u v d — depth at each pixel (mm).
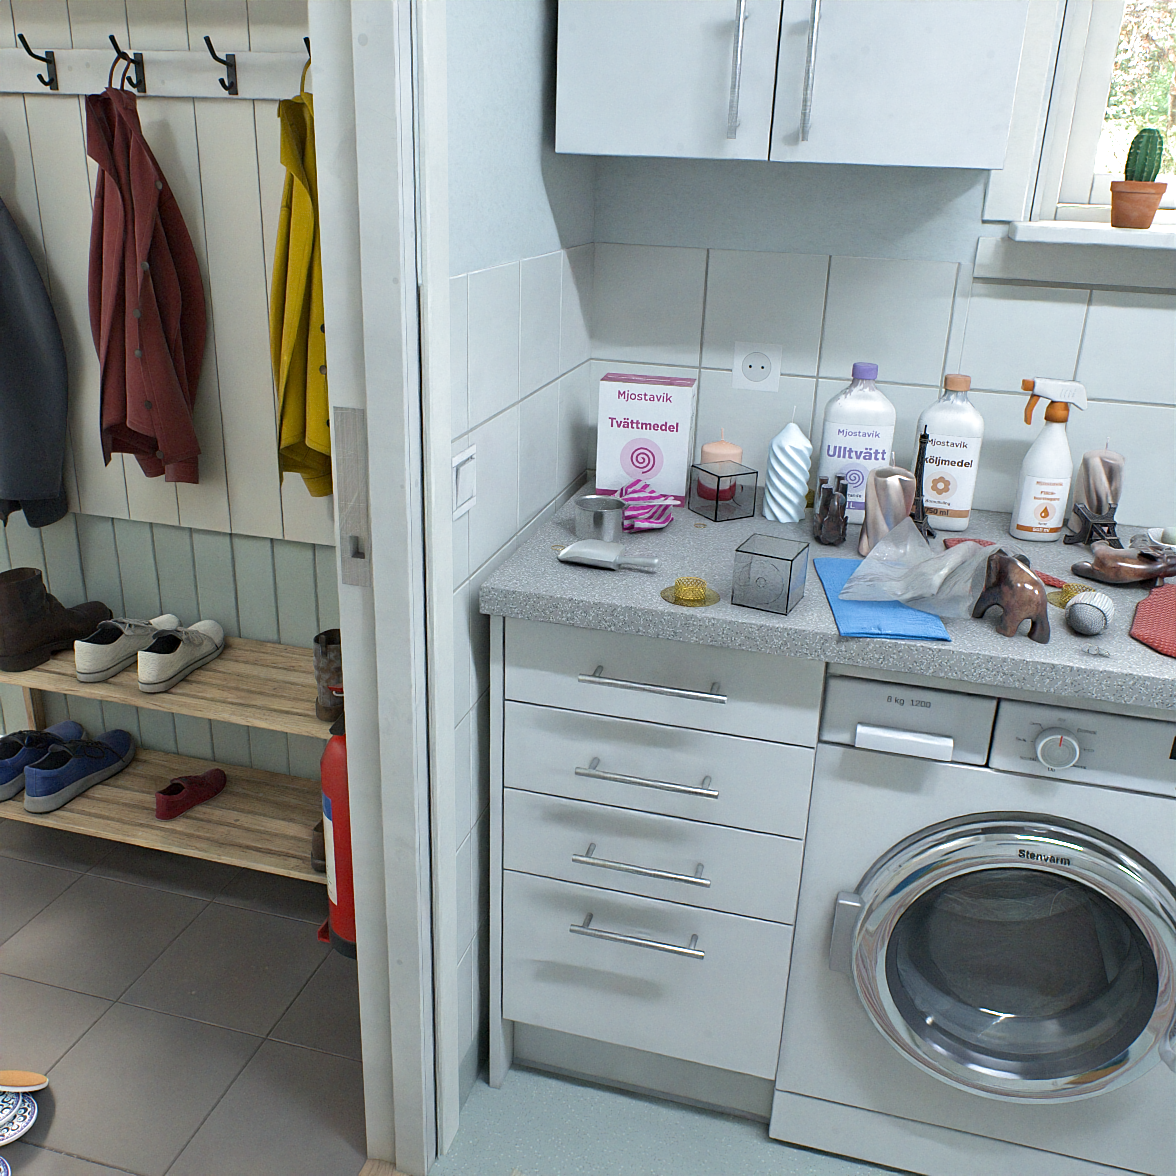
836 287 1839
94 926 2204
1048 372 1799
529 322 1632
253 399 2175
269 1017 1991
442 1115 1703
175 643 2282
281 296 1936
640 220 1890
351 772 1472
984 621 1436
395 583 1340
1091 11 1738
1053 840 1423
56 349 2180
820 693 1459
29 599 2186
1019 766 1436
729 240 1863
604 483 1866
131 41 1992
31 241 2185
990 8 1366
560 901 1688
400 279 1208
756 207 1834
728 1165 1732
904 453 1902
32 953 2125
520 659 1561
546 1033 1872
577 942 1706
